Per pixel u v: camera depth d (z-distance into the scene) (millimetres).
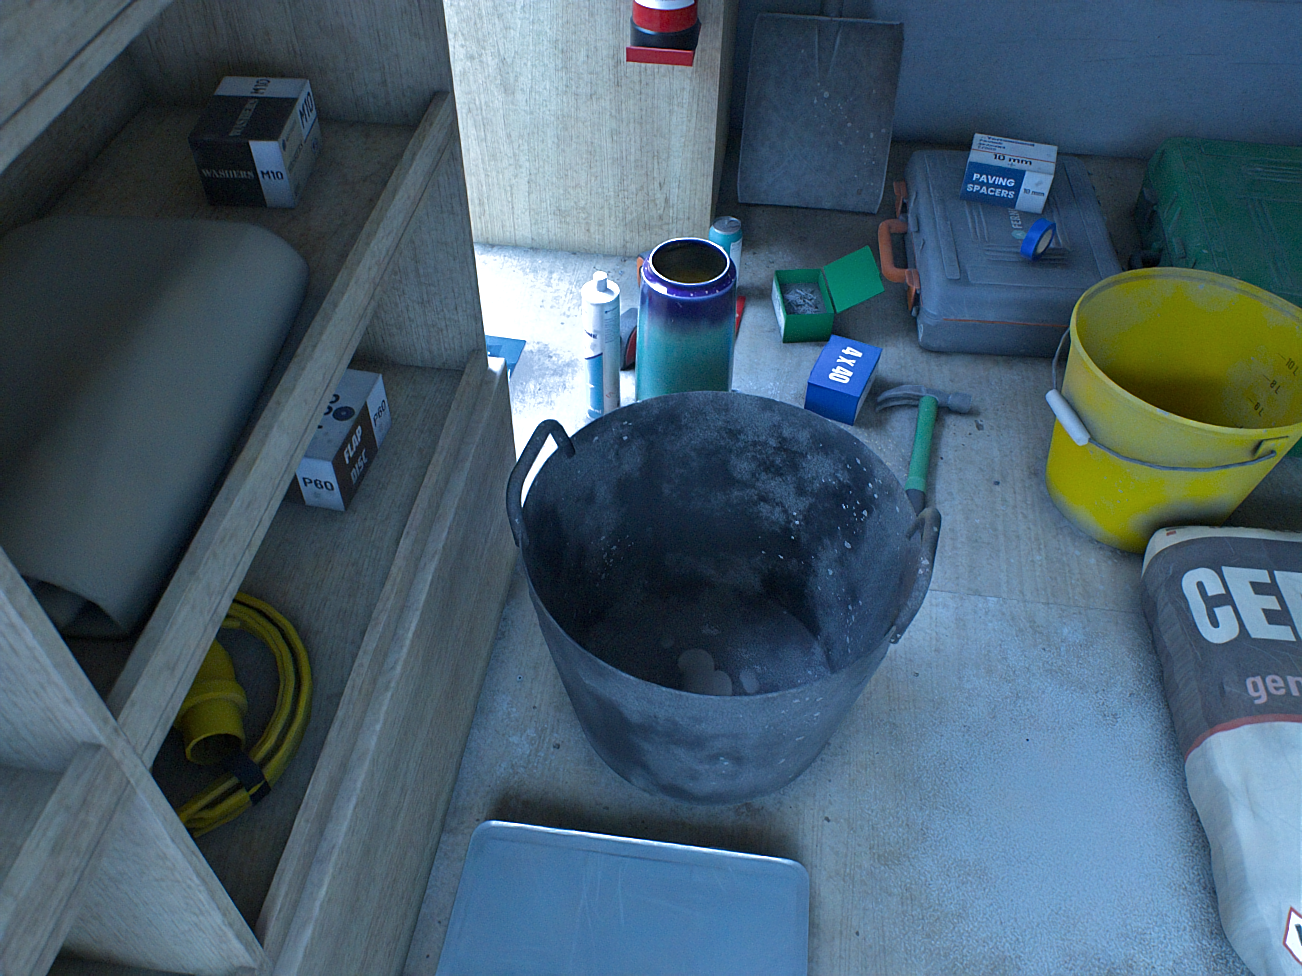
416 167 882
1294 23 1882
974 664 1301
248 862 816
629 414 1188
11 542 561
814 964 1063
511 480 1045
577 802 1174
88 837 514
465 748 1215
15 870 478
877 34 1838
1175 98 1998
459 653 1138
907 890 1114
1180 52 1939
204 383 677
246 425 717
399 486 1076
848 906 1102
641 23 1454
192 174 920
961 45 1977
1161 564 1266
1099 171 2054
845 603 1240
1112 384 1253
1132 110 2024
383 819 930
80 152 918
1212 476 1277
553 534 1171
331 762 833
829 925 1089
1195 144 1832
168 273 718
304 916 789
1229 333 1423
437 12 904
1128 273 1405
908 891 1113
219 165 862
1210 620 1186
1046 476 1498
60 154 893
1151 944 1081
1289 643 1154
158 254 745
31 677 480
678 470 1262
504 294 1776
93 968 764
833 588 1260
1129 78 1982
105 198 894
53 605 578
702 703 943
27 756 539
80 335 694
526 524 1083
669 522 1307
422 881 1086
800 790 1187
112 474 607
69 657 483
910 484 1467
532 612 1343
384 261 830
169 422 648
